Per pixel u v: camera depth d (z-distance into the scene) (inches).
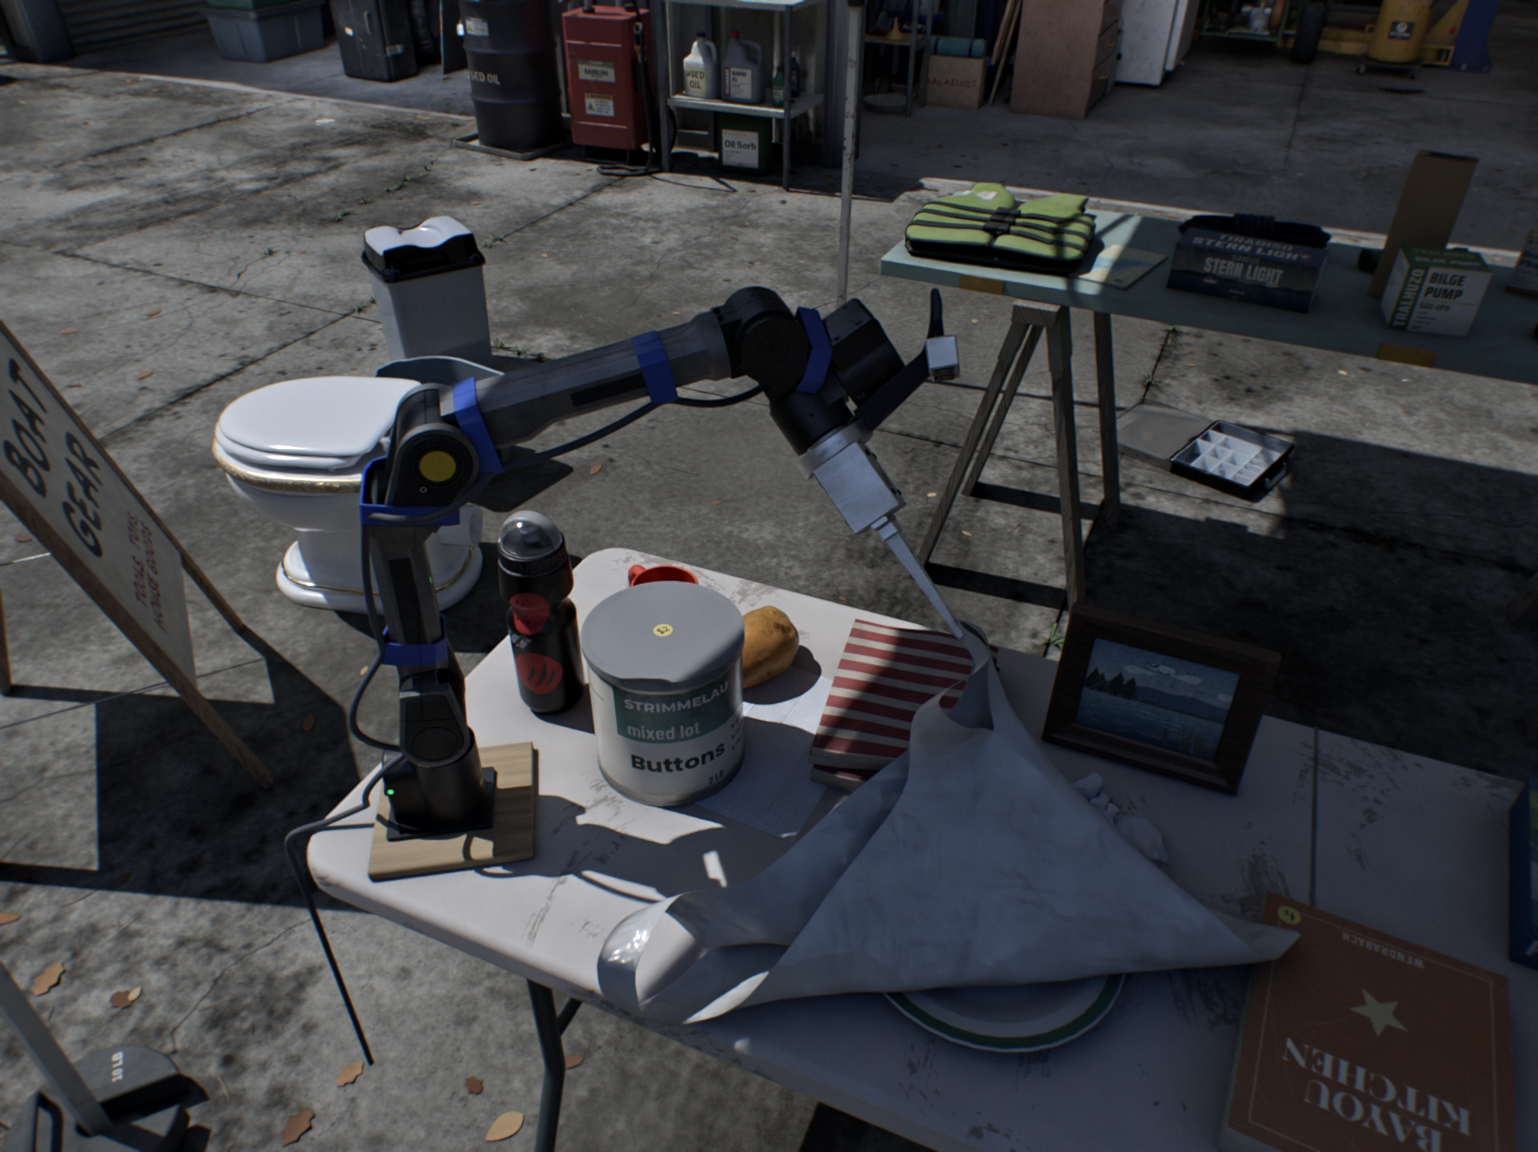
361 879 39.96
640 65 210.58
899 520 113.60
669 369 33.28
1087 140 241.50
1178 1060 34.36
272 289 165.62
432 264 129.70
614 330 153.68
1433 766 44.93
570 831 41.82
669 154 216.68
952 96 264.87
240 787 82.45
